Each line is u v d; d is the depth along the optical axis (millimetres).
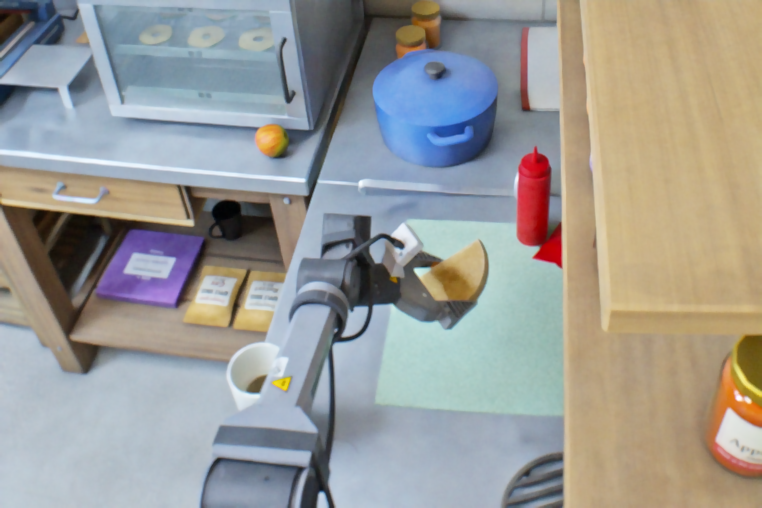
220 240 2265
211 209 2430
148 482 1772
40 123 1622
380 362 1122
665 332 376
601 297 393
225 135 1590
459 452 993
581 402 587
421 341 1151
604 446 553
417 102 1467
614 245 403
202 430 1902
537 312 1193
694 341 631
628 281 382
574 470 538
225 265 2180
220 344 1943
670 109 501
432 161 1484
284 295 1233
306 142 1569
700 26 586
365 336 1164
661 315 369
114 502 1723
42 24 1861
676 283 379
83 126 1614
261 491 539
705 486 520
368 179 1414
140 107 1577
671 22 592
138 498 1735
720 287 375
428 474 966
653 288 377
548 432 1014
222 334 1971
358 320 1190
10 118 1637
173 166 1506
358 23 1957
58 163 1535
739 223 412
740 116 492
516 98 1681
